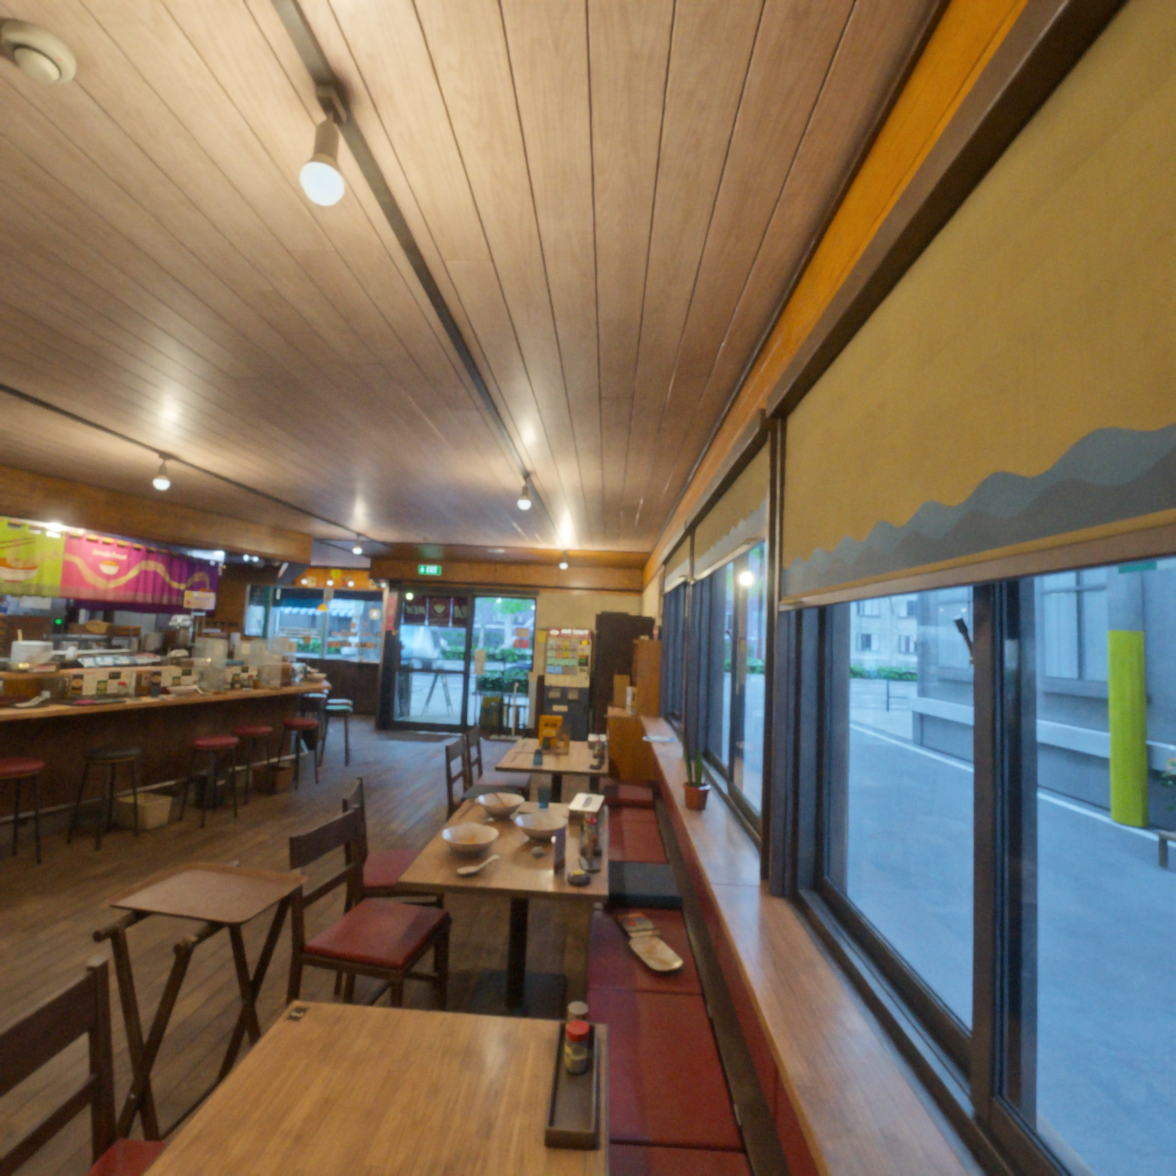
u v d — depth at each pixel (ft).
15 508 13.065
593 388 7.593
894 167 3.264
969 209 2.437
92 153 3.981
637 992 5.985
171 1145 2.954
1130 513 1.592
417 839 13.966
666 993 6.021
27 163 4.081
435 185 4.195
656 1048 5.152
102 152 3.971
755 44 3.078
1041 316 1.973
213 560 23.828
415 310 5.894
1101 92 1.744
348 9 2.979
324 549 25.521
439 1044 3.834
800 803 4.667
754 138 3.672
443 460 11.163
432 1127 3.174
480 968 8.720
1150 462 1.536
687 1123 4.342
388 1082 3.481
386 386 7.812
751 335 6.085
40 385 8.215
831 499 3.851
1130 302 1.613
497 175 4.079
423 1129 3.157
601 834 8.129
